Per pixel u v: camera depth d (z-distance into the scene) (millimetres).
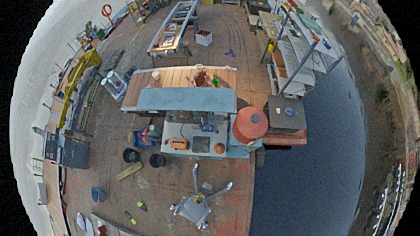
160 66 2873
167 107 969
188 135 1578
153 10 3614
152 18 3683
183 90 1006
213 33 3190
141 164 2203
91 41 3767
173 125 1612
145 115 2356
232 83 2009
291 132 2366
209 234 1935
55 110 2746
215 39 3106
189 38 3141
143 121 2502
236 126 1164
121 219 1934
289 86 2130
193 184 2194
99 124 2503
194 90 1004
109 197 2055
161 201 2099
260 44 2785
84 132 2107
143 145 2211
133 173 2226
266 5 2808
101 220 1757
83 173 2157
